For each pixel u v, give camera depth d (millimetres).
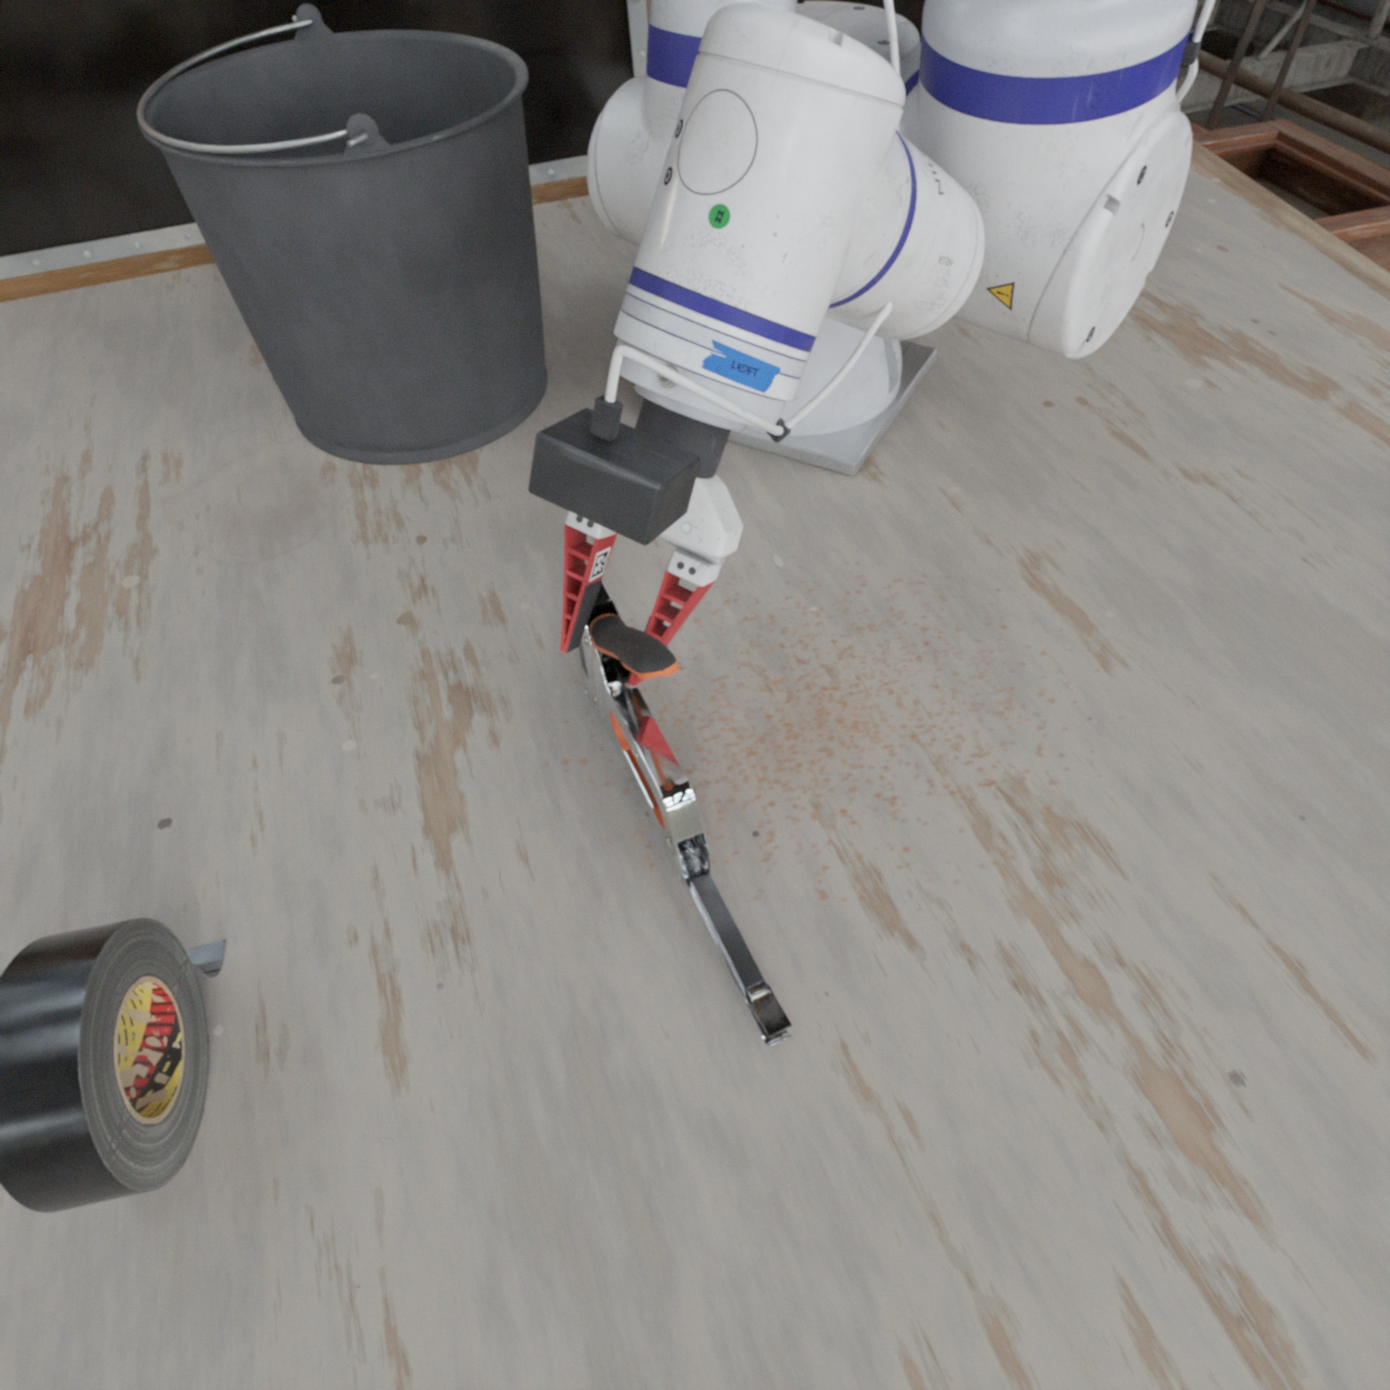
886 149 444
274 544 791
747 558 763
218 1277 444
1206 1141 470
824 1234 449
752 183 419
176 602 748
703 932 552
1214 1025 508
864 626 709
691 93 431
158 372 976
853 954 540
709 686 675
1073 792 607
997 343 966
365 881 580
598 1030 516
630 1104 490
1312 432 857
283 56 818
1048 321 632
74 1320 434
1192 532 768
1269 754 622
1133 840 583
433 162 679
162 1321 433
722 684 674
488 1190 465
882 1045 506
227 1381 418
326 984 537
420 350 773
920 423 878
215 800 623
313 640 716
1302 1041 501
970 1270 437
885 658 688
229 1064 509
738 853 585
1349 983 521
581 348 983
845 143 419
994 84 548
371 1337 427
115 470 866
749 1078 497
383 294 728
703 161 425
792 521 791
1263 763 618
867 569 750
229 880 583
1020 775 617
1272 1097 483
